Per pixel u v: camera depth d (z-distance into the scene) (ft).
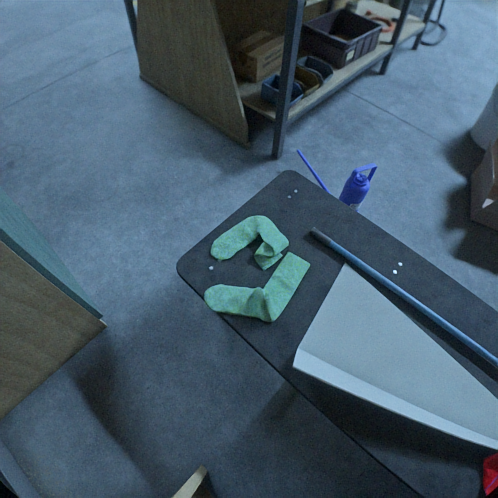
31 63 6.556
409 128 5.507
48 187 4.506
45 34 7.401
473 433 1.972
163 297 3.635
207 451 2.790
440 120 5.700
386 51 5.817
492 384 2.206
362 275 2.722
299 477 2.683
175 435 2.856
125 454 2.733
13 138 5.112
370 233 2.969
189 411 2.984
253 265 2.746
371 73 6.505
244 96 4.671
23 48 7.007
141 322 3.463
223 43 3.930
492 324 2.482
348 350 2.353
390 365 2.292
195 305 3.594
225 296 2.541
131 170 4.728
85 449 2.727
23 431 2.751
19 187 4.496
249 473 2.696
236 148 5.057
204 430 2.893
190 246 4.024
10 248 1.888
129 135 5.167
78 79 6.126
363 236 2.948
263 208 3.097
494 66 7.208
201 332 3.427
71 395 2.996
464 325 2.480
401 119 5.644
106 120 5.380
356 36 5.790
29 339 2.508
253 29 5.346
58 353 2.969
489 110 4.923
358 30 5.682
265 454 2.791
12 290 2.078
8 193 4.427
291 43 3.387
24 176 4.621
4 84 6.095
